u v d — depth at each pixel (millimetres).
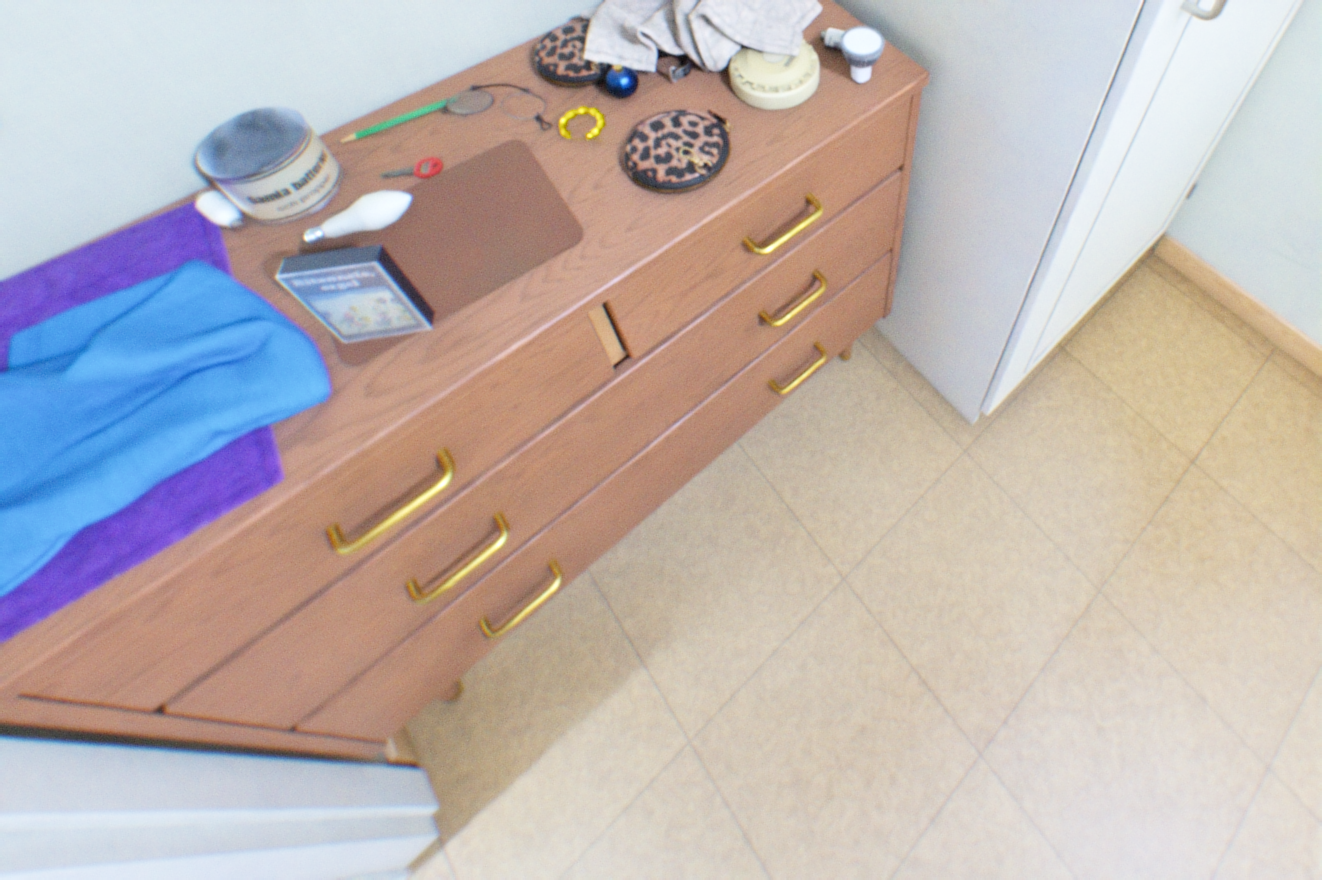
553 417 759
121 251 687
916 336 1394
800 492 1315
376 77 822
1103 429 1411
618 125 822
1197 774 1081
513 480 775
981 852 1017
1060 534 1286
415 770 1027
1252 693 1147
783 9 931
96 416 579
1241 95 1249
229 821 672
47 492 527
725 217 762
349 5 759
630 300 735
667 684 1127
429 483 678
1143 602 1223
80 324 634
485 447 707
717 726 1096
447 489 703
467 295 673
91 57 638
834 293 1118
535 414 733
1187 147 1185
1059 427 1410
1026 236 966
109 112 669
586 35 888
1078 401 1445
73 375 557
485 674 1126
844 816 1036
